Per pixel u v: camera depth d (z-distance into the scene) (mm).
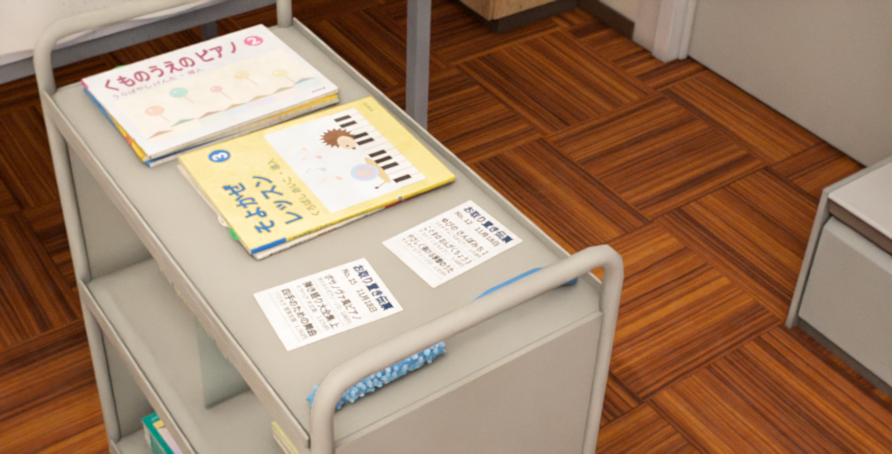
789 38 3263
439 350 1274
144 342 1771
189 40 3567
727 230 2937
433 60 3541
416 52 2280
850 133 3189
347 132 1598
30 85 3322
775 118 3369
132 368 1729
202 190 1486
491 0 3588
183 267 1380
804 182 3120
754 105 3421
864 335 2482
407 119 1638
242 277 1371
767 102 3409
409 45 2291
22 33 1721
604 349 1381
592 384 1419
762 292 2753
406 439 1237
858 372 2552
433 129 3240
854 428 2422
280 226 1428
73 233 1806
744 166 3167
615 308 1346
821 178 3139
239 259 1396
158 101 1625
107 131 1598
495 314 1208
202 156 1537
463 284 1379
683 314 2679
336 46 3580
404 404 1223
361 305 1341
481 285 1379
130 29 1857
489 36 3676
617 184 3073
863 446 2384
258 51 1747
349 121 1620
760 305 2716
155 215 1456
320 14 3738
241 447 1617
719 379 2518
